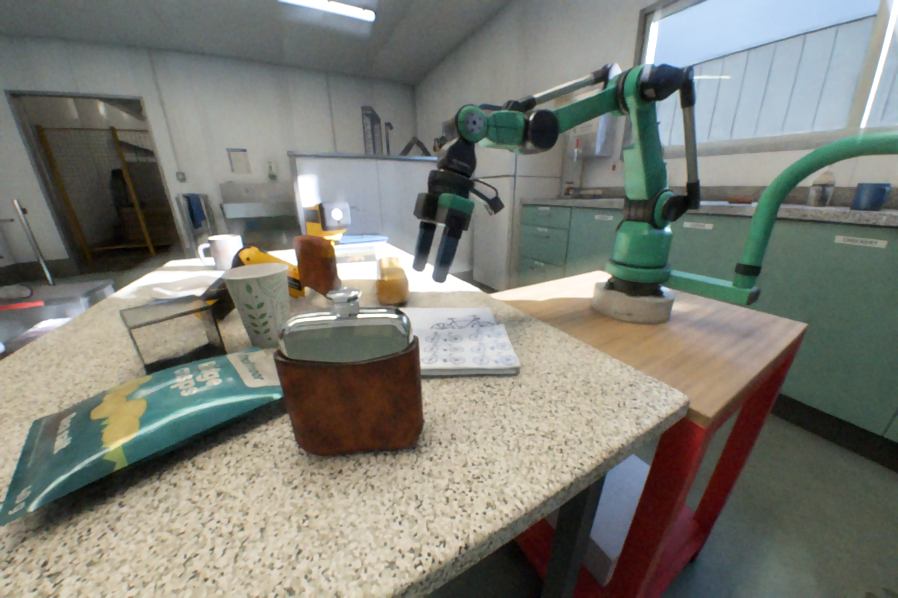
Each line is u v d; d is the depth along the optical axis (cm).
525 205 231.1
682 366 39.1
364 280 71.9
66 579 15.2
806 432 112.3
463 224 34.2
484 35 320.9
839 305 96.6
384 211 257.6
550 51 249.8
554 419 27.2
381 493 20.6
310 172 222.2
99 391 31.3
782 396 119.0
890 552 70.4
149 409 23.0
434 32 333.2
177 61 358.1
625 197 55.0
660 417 27.2
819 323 101.8
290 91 422.9
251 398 26.3
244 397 26.1
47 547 16.6
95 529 17.8
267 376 29.8
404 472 22.2
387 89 482.6
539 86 267.5
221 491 20.6
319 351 20.4
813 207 108.6
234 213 399.3
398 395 21.9
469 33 335.8
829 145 33.0
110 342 42.2
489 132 34.1
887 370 88.5
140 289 67.1
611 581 45.6
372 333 20.4
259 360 33.2
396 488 20.9
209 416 24.0
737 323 51.5
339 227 59.1
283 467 22.6
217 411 24.4
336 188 234.1
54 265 357.5
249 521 18.7
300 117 438.1
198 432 23.2
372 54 385.5
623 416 27.3
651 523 37.9
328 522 18.7
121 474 21.7
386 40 349.8
